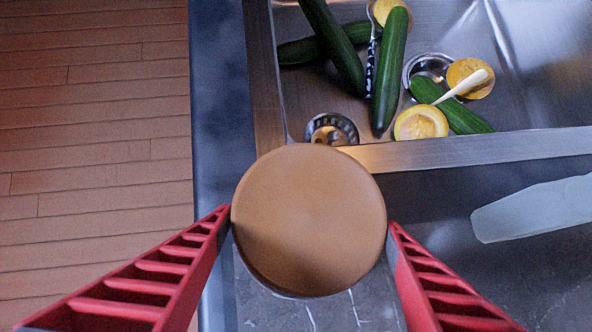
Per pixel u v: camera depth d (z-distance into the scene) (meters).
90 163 1.259
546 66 0.544
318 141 0.546
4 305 1.097
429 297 0.132
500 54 0.624
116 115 1.323
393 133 0.568
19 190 1.214
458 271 0.301
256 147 0.325
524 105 0.587
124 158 1.272
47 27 1.431
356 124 0.569
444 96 0.526
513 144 0.341
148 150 1.287
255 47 0.360
